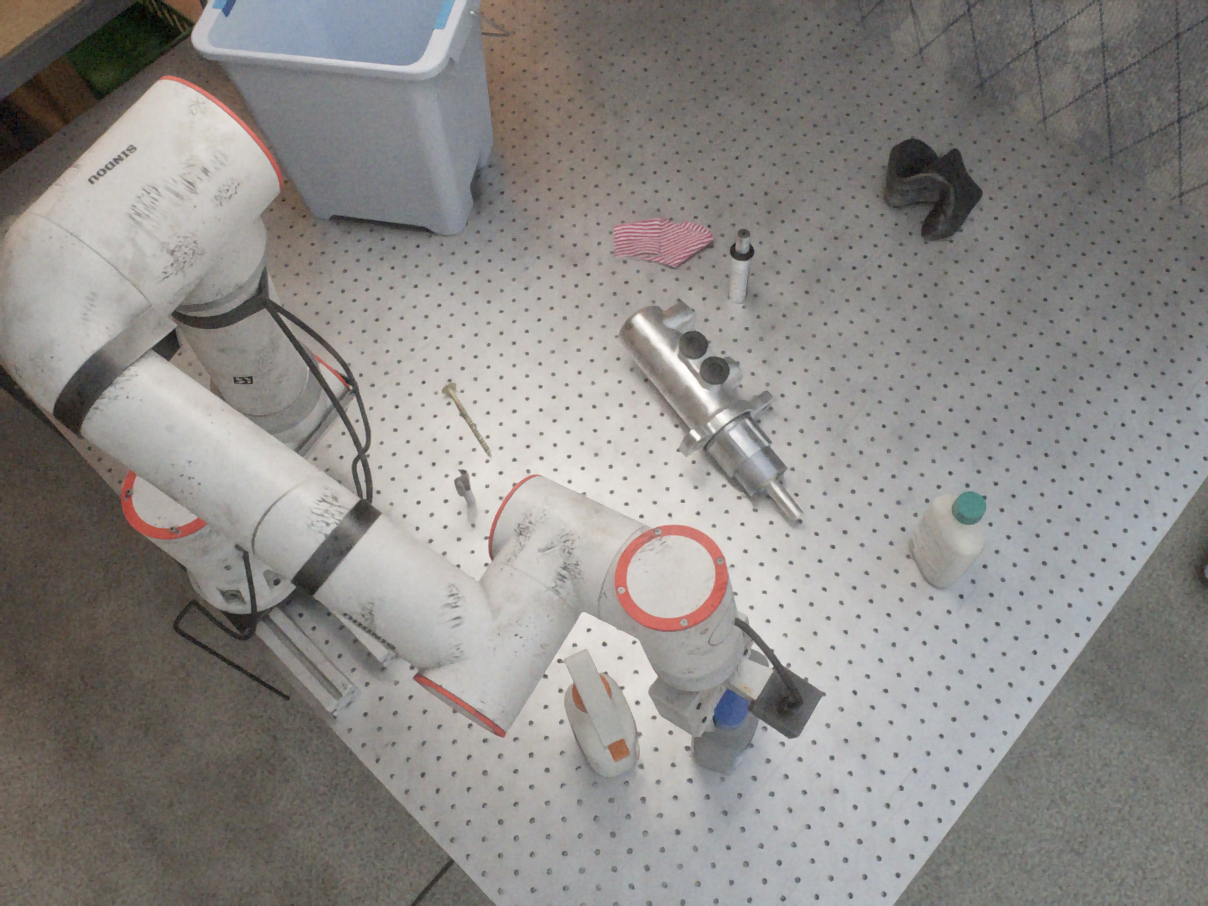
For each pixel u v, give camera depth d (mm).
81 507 2343
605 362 1362
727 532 1242
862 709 1136
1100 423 1270
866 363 1333
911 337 1345
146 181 679
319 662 1164
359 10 1408
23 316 651
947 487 1247
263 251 804
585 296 1411
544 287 1423
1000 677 1140
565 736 1147
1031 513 1224
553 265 1439
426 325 1409
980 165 1465
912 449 1273
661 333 1264
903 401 1304
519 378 1360
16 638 2210
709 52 1603
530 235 1466
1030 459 1256
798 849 1076
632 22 1645
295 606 1239
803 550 1237
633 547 713
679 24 1636
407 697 1179
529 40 1643
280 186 764
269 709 2101
